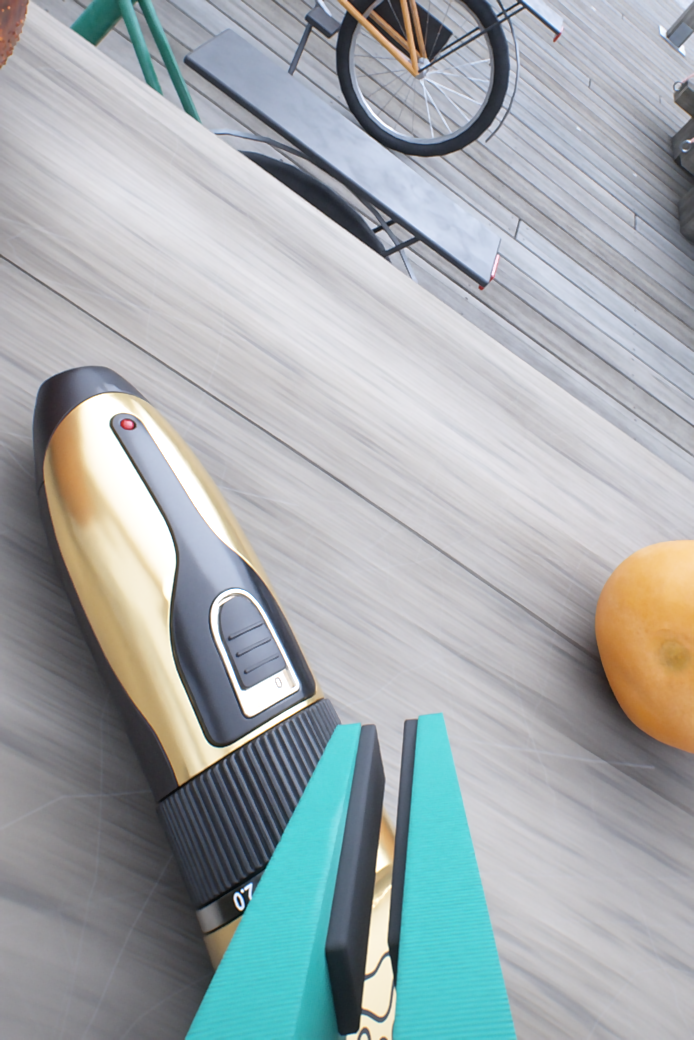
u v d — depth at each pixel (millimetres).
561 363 2146
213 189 310
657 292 2847
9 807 157
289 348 280
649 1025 209
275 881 76
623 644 247
